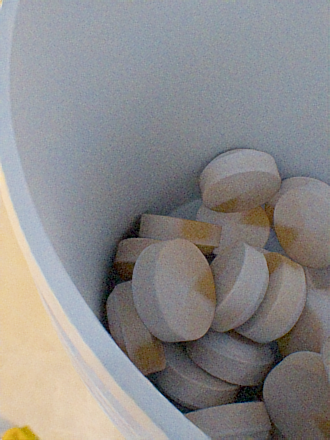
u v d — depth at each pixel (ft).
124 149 1.166
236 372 1.304
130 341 1.193
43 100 0.658
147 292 1.109
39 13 0.610
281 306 1.240
